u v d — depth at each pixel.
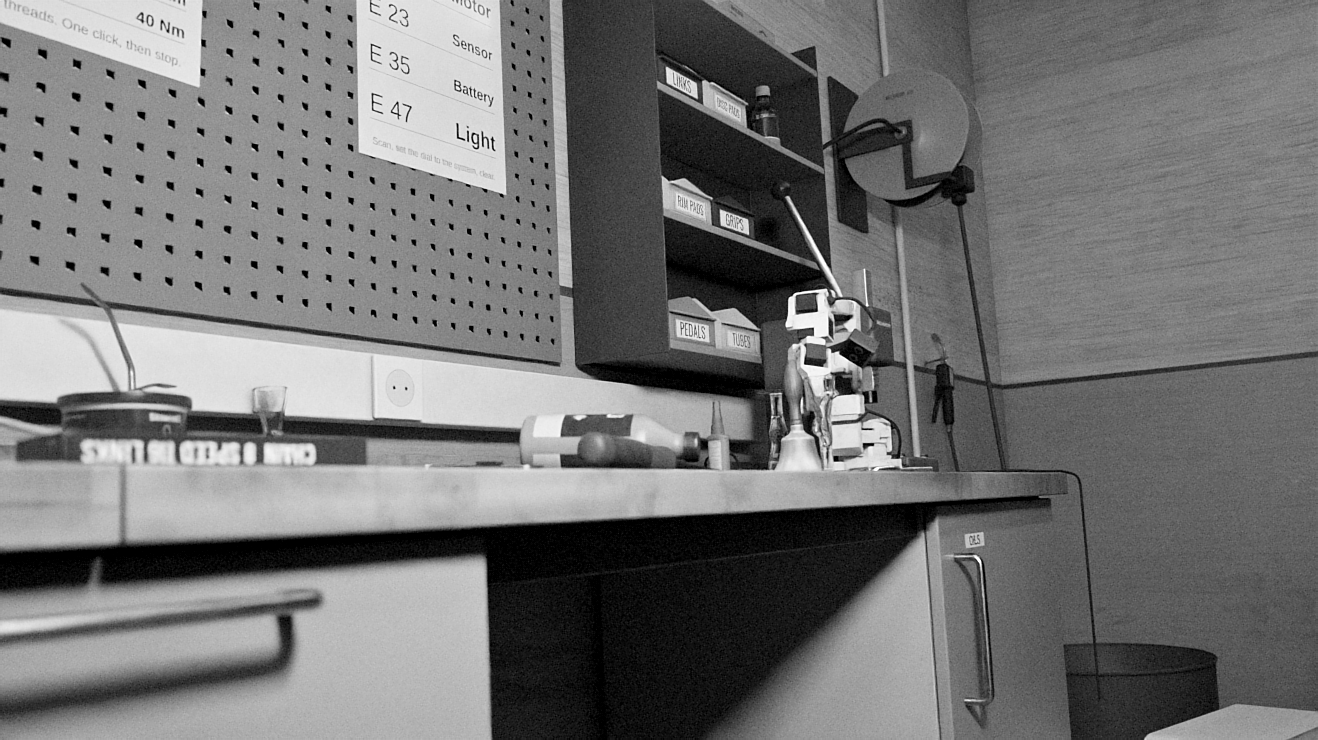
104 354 1.119
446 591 0.722
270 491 0.590
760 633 1.626
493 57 1.743
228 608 0.542
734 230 1.967
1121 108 3.702
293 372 1.313
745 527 1.114
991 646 1.612
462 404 1.545
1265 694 3.310
